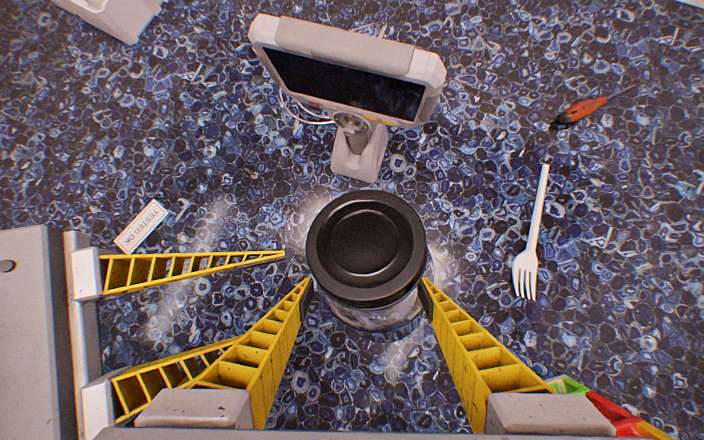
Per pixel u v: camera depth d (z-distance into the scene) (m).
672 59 0.466
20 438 0.119
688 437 0.383
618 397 0.394
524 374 0.091
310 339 0.427
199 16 0.526
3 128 0.511
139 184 0.480
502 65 0.480
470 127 0.466
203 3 0.530
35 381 0.124
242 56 0.508
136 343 0.440
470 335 0.110
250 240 0.456
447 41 0.492
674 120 0.450
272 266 0.447
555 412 0.071
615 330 0.408
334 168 0.448
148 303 0.448
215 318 0.439
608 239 0.427
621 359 0.401
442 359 0.414
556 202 0.440
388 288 0.145
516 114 0.465
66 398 0.131
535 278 0.418
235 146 0.482
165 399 0.077
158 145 0.490
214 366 0.095
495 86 0.475
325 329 0.428
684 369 0.395
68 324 0.141
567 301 0.417
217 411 0.073
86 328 0.146
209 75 0.506
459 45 0.490
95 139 0.498
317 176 0.466
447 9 0.502
